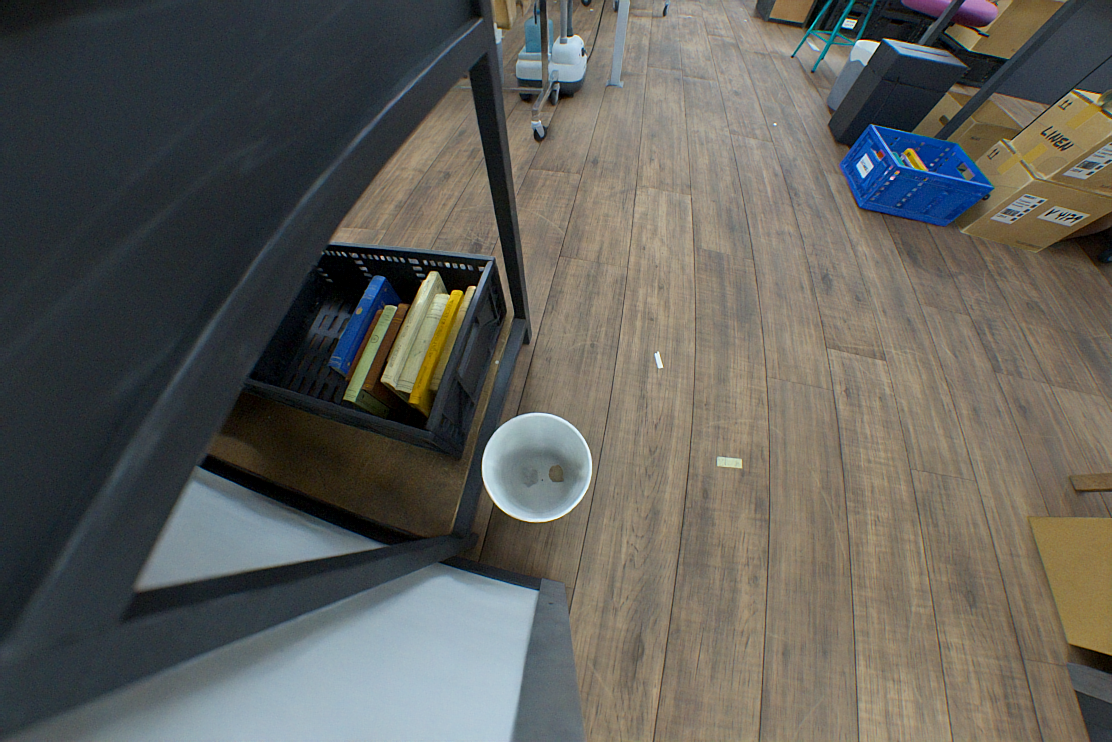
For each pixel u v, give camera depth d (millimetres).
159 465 106
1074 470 695
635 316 965
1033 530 639
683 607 643
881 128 1117
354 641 248
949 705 514
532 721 195
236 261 133
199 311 121
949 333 908
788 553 674
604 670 597
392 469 653
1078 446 724
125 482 95
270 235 140
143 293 100
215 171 115
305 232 157
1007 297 968
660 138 1391
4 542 73
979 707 507
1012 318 927
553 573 688
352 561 264
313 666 198
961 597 597
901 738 500
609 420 838
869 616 601
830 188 1239
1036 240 1030
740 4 2513
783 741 518
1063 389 802
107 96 79
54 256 76
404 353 584
